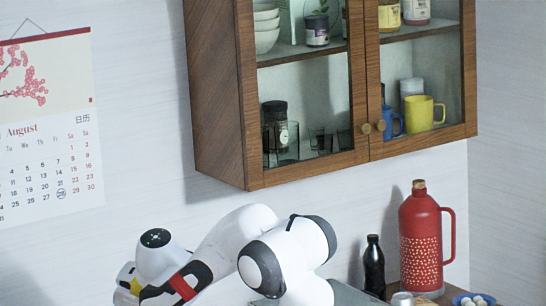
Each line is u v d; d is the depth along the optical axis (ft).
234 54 10.798
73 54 10.946
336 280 12.466
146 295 9.550
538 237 12.858
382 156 11.725
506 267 13.341
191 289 9.268
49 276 11.240
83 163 11.187
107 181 11.363
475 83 12.148
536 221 12.838
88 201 11.282
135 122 11.399
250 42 10.760
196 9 11.180
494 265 13.491
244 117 10.870
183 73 11.560
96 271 11.474
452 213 12.558
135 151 11.453
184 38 11.499
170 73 11.491
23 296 11.145
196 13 11.193
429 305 12.321
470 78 12.103
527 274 13.095
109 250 11.503
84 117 11.110
